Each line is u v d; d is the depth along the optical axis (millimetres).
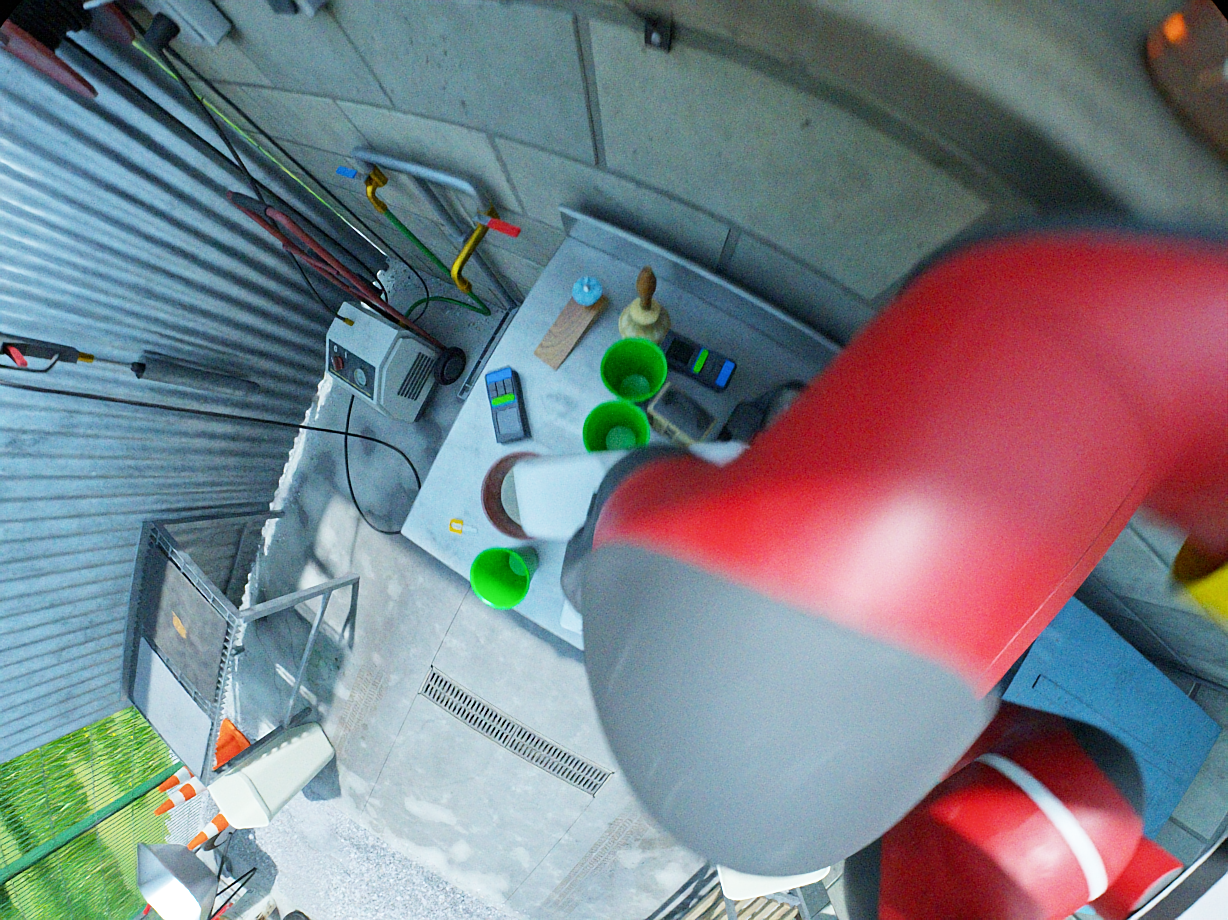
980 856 164
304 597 1194
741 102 242
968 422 51
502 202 606
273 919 1666
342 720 1544
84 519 718
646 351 459
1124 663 432
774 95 222
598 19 218
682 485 107
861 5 59
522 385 555
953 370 55
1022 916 127
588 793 1452
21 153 296
